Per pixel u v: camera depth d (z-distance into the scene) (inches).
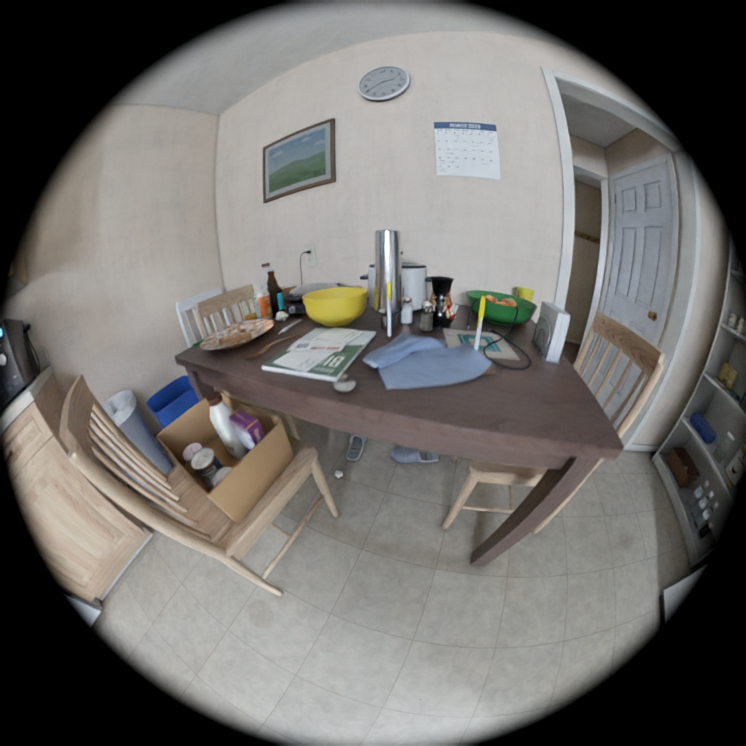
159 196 25.88
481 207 28.31
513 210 26.41
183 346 47.06
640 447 31.87
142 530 18.83
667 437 23.62
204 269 47.85
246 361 19.76
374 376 16.75
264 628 14.94
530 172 21.34
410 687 8.38
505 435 11.00
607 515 23.14
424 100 19.23
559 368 17.08
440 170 26.99
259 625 15.16
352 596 21.52
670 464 20.49
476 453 14.31
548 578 18.44
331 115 24.69
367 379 16.41
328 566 25.65
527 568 21.31
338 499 36.79
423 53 11.14
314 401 14.90
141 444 26.53
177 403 35.91
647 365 11.34
